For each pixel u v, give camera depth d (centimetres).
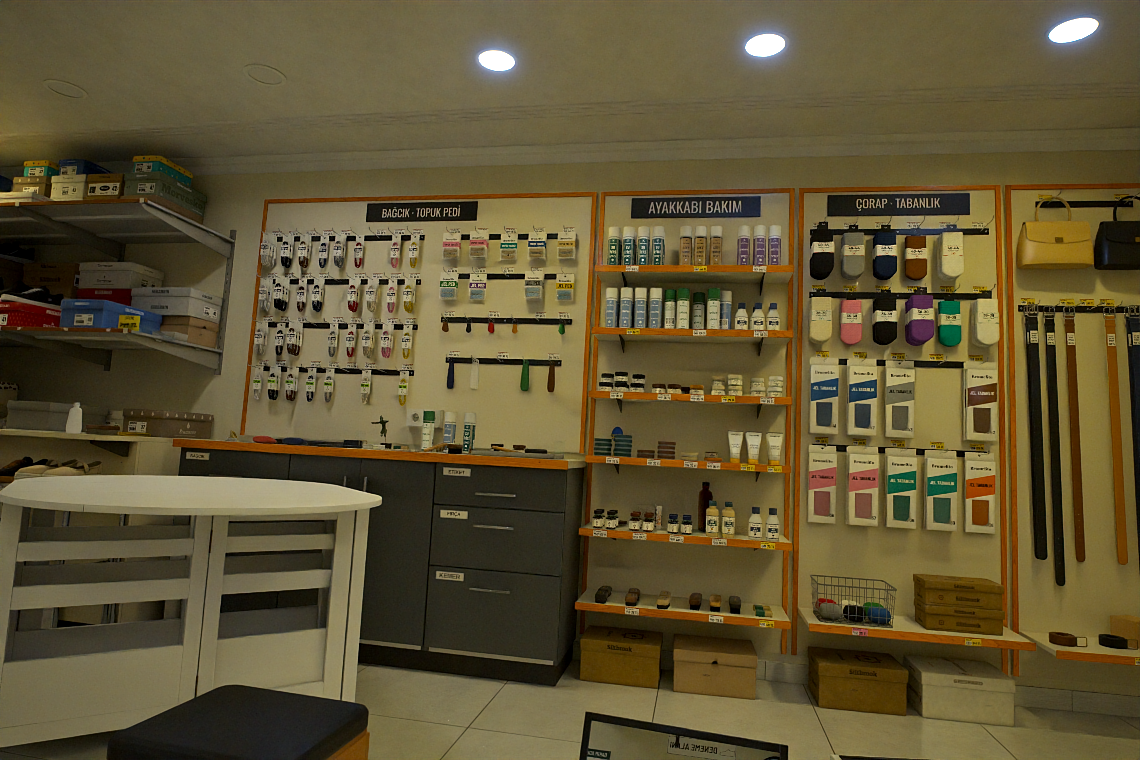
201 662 206.8
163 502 176.2
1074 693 269.1
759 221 313.1
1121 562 267.2
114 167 382.4
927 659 273.5
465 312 334.3
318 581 230.7
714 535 275.5
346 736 130.5
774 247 291.2
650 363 314.7
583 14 230.7
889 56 244.8
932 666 264.1
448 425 317.0
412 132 325.9
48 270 357.7
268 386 342.6
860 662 265.5
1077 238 277.3
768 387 303.8
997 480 282.4
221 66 274.5
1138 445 268.4
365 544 238.2
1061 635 258.3
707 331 289.1
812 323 295.5
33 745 195.2
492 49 252.9
